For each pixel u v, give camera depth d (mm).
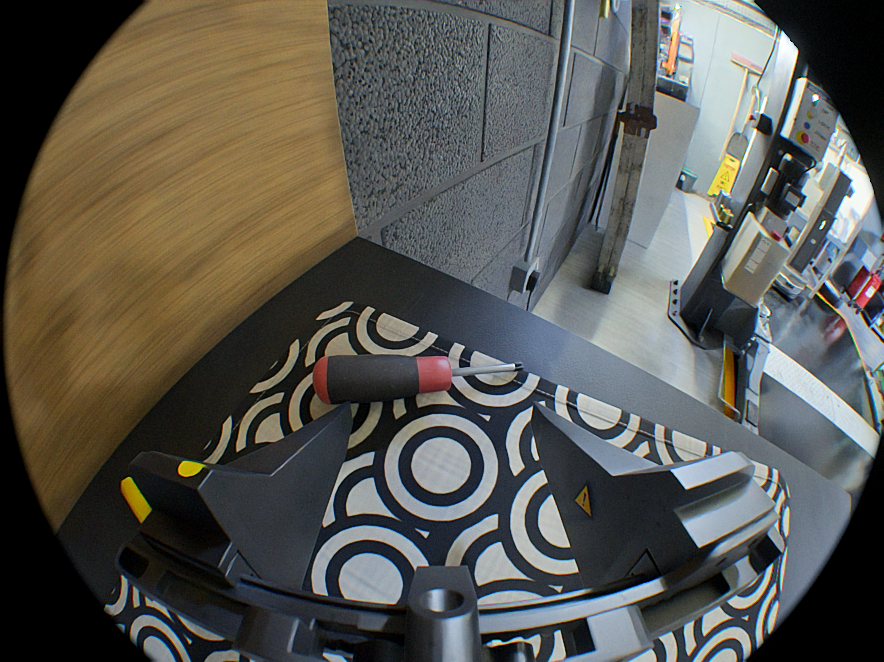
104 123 58
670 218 2286
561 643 76
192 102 94
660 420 148
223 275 165
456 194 407
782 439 900
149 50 55
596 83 767
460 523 115
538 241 946
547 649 75
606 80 877
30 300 51
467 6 218
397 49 200
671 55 1532
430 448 138
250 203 160
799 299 1673
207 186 129
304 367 166
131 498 88
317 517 85
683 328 1371
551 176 764
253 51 102
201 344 168
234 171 139
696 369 1218
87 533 71
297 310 200
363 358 145
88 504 84
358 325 187
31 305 52
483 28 260
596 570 65
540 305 1477
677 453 130
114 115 61
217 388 157
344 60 171
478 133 377
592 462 76
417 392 149
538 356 178
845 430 799
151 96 72
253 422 141
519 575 99
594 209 2153
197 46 75
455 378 164
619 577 54
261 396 152
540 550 106
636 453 133
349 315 193
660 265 1765
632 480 58
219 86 101
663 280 1659
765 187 695
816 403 976
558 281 1601
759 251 773
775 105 549
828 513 76
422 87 252
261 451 75
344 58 169
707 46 1671
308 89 147
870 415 783
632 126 1027
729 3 1056
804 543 72
